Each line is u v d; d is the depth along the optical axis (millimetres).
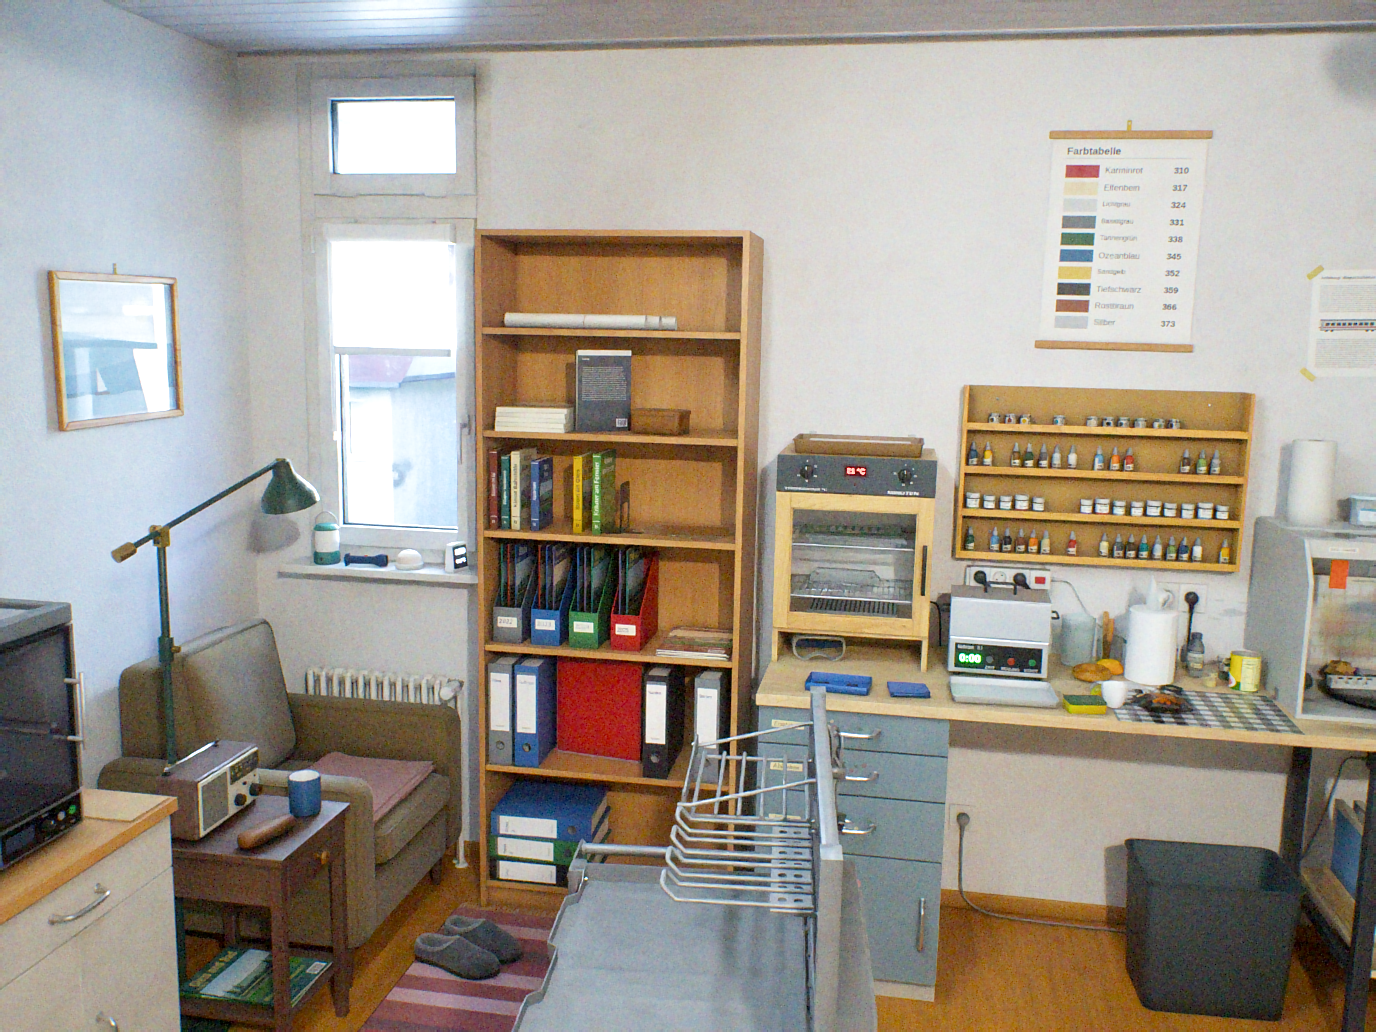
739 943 1855
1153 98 3298
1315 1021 3150
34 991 2213
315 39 3501
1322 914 3544
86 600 3178
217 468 3755
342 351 3784
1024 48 3339
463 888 3796
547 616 3537
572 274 3645
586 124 3593
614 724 3647
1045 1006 3195
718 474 3654
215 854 2724
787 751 3113
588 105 3583
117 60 3199
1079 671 3258
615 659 3673
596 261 3625
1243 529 3347
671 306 3604
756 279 3407
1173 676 3256
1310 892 3365
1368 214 3244
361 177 3729
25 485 2937
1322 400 3334
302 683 4048
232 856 2716
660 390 3648
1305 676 3157
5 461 2868
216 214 3685
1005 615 3230
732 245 3544
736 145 3522
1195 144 3292
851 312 3533
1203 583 3465
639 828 3876
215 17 3270
